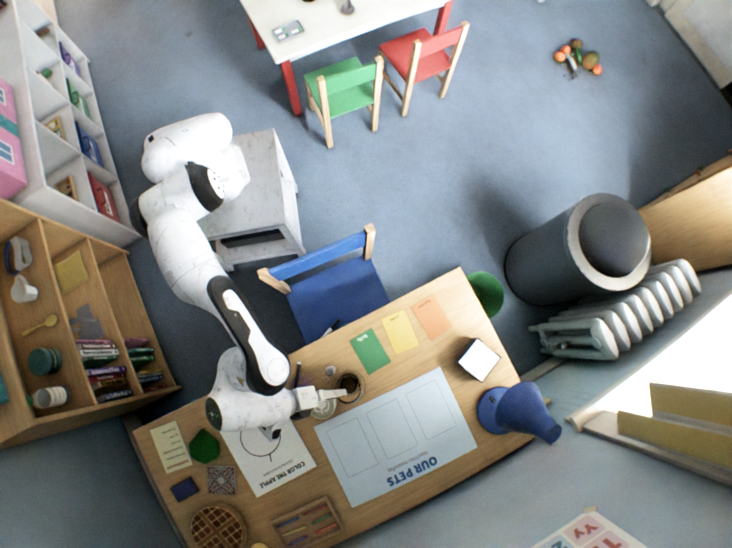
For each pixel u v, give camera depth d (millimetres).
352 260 1535
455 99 2121
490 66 2164
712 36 2037
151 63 2180
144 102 2129
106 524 1238
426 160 2055
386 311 1203
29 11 1651
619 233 1289
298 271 1260
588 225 1358
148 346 1823
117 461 1503
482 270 1955
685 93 2167
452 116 2102
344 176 2039
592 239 1363
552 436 783
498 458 1126
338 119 2097
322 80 1491
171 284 723
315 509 1090
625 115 2121
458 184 2032
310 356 1180
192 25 2228
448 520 971
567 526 694
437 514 1032
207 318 1915
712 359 1068
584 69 2175
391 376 1170
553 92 2139
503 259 1965
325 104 1658
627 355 1363
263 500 1105
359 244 1253
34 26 1739
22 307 1222
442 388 1161
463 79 2146
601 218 1319
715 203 1404
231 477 1109
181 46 2198
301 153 2062
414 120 2096
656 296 1323
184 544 1589
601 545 587
